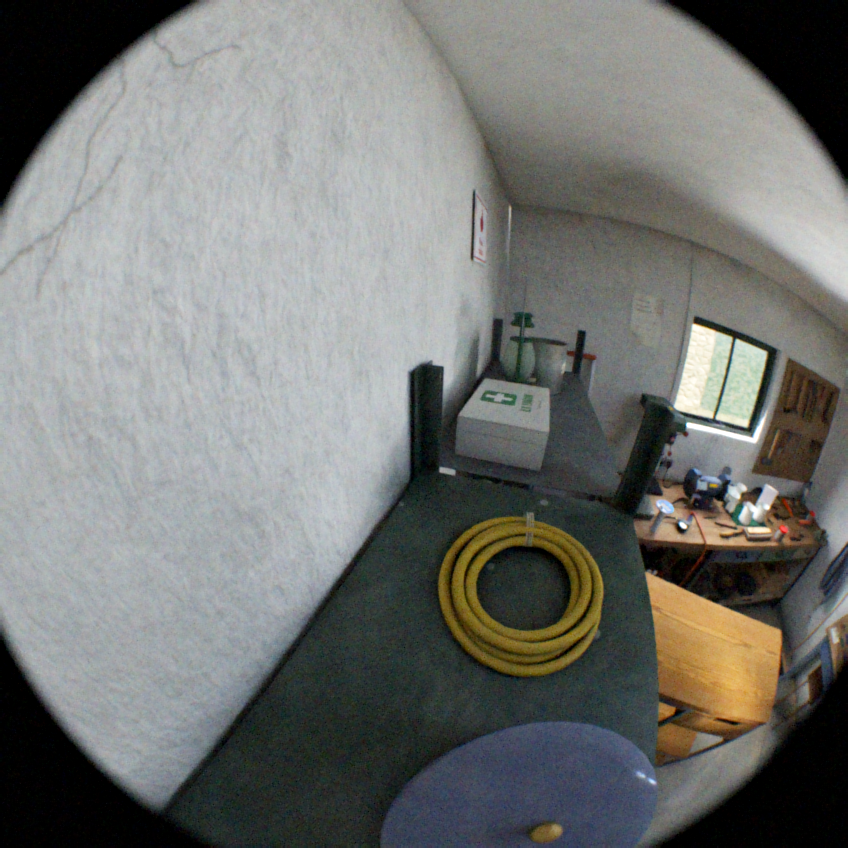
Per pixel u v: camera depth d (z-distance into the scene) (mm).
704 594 1364
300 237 189
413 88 245
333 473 300
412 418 500
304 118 137
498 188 981
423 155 335
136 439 104
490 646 240
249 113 96
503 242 1280
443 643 256
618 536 383
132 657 74
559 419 768
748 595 1137
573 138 538
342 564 339
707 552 1211
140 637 86
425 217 394
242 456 182
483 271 885
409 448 510
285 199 161
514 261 1528
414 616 287
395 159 274
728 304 1099
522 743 111
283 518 231
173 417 126
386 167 264
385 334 357
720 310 1141
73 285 51
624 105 296
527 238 1446
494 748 111
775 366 1069
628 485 431
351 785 107
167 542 122
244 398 178
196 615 136
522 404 626
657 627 688
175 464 130
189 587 135
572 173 797
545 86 327
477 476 992
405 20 141
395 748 149
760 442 1260
